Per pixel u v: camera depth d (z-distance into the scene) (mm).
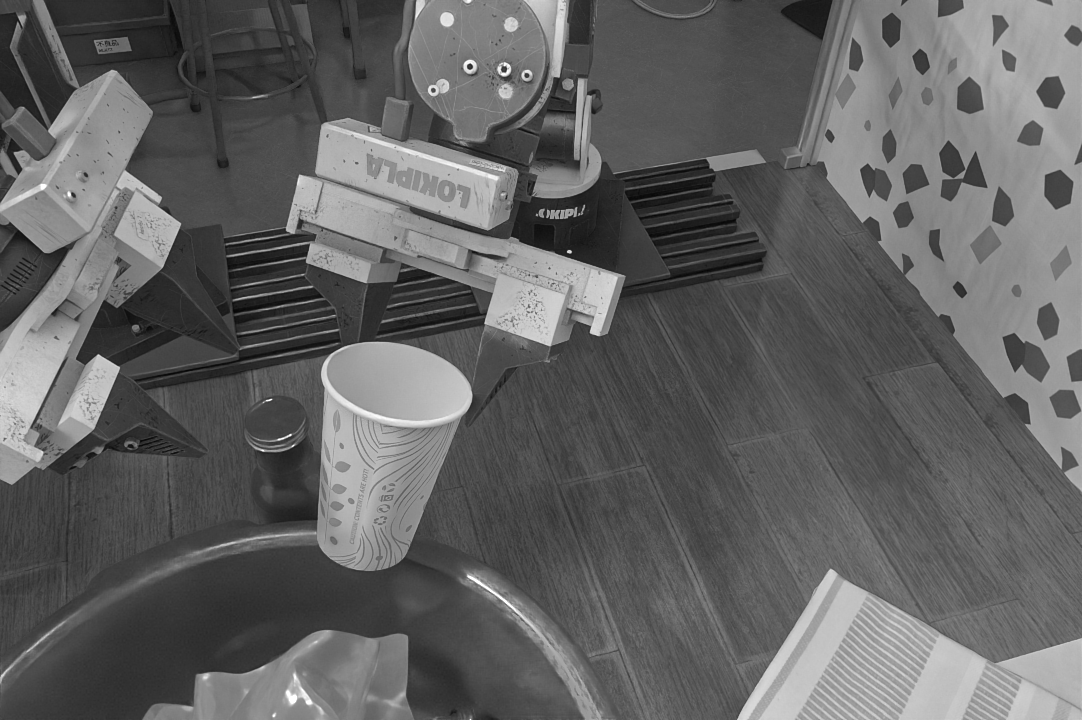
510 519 802
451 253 508
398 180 451
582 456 847
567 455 847
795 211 1079
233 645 668
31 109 695
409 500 534
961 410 890
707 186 1086
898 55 952
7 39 647
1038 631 745
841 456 852
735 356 930
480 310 915
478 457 844
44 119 700
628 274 950
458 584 612
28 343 432
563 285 508
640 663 720
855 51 1019
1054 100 775
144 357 864
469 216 446
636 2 2972
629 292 976
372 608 660
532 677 601
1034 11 777
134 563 609
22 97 685
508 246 521
